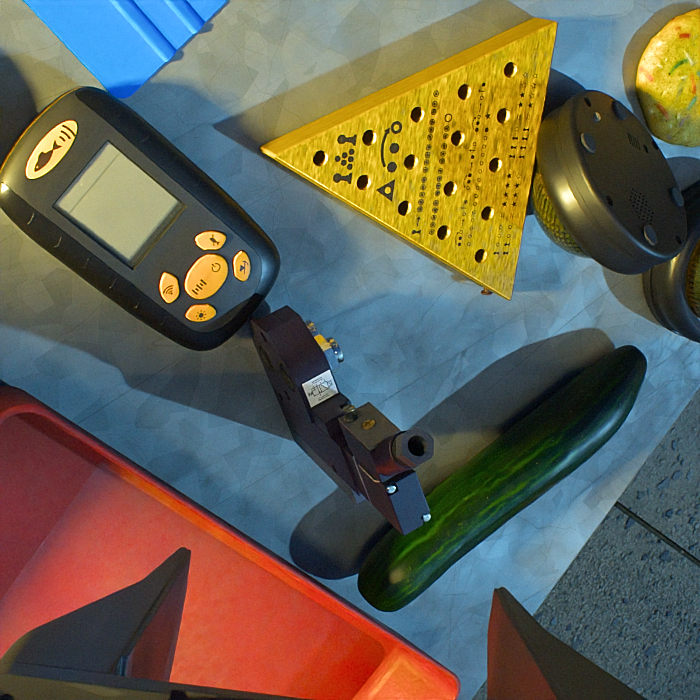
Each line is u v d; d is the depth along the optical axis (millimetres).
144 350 547
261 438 589
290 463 601
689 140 627
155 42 499
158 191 497
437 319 610
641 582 1664
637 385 644
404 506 486
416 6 547
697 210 630
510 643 261
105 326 535
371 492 505
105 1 486
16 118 488
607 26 594
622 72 607
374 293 589
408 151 548
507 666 261
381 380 608
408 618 670
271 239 555
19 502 538
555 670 235
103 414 549
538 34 557
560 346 650
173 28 502
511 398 648
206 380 565
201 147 526
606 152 560
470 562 675
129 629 227
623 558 1632
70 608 567
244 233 520
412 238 565
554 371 654
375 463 471
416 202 559
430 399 625
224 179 535
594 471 692
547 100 594
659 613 1702
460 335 619
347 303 584
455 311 613
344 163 537
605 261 559
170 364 555
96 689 200
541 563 699
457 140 563
